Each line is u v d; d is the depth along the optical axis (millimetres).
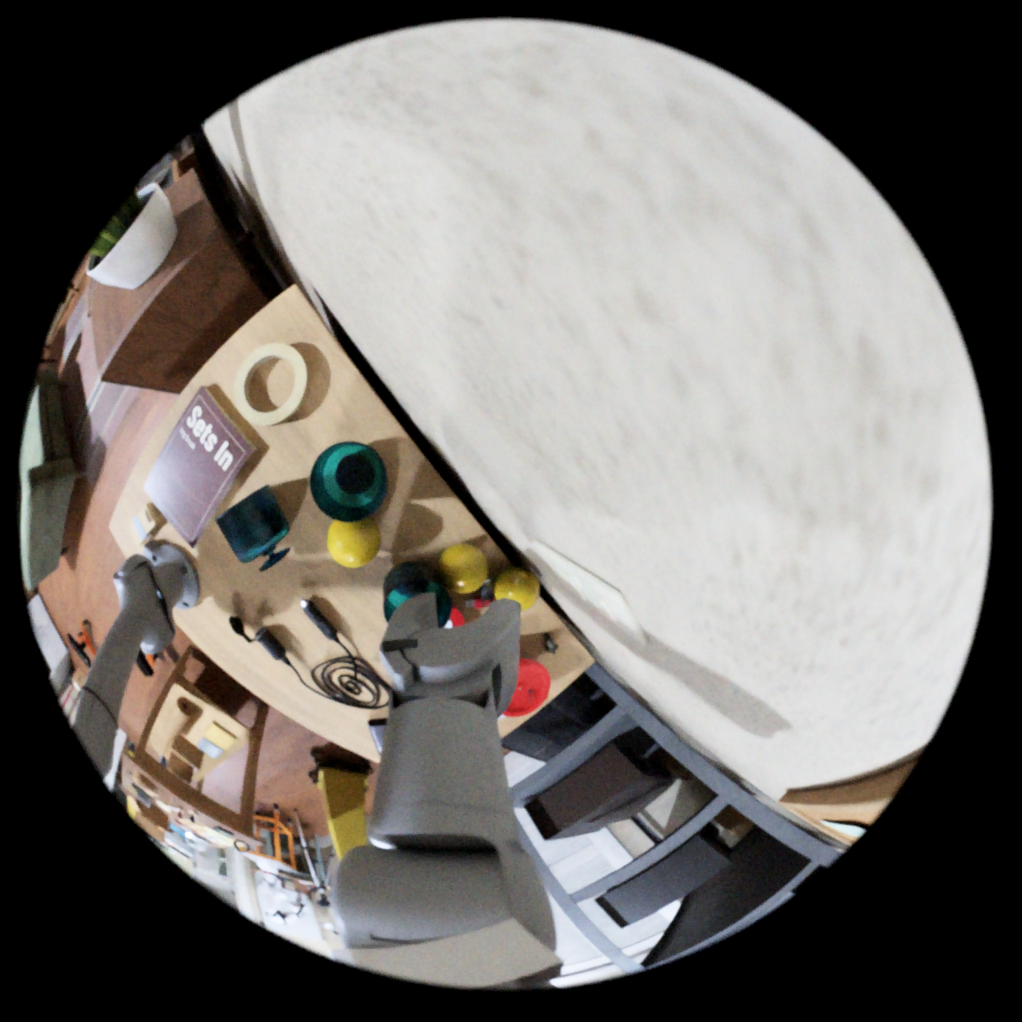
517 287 64
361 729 430
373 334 219
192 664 848
